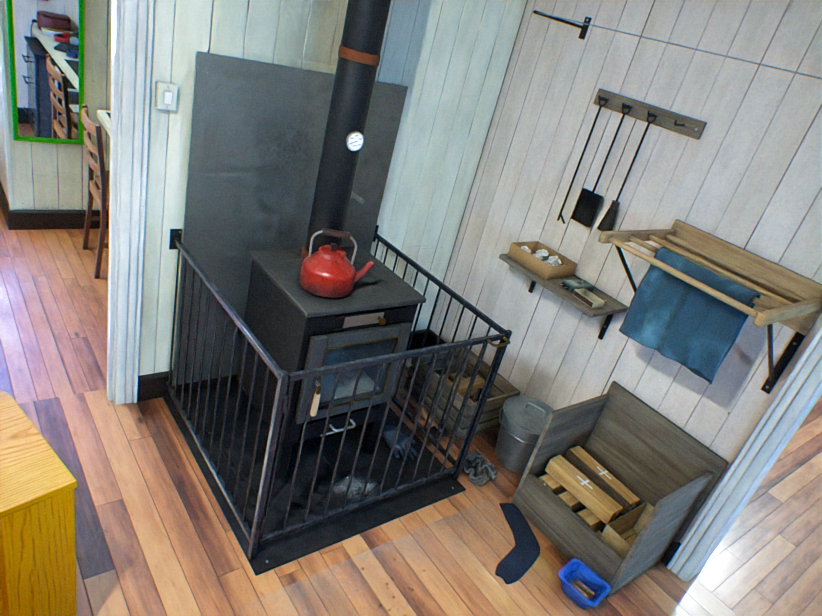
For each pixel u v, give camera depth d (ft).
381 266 7.451
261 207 7.320
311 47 6.788
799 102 5.864
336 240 6.946
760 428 6.391
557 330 8.461
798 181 5.939
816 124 5.770
